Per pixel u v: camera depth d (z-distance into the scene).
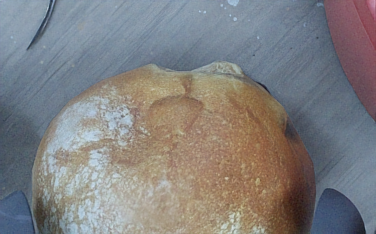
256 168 0.203
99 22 0.268
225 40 0.261
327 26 0.257
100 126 0.210
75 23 0.270
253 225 0.201
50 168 0.212
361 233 0.199
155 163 0.199
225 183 0.198
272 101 0.223
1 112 0.270
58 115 0.225
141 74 0.225
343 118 0.252
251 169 0.202
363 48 0.204
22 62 0.271
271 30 0.259
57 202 0.208
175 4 0.265
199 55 0.262
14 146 0.267
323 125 0.253
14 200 0.199
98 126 0.210
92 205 0.198
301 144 0.232
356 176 0.249
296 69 0.256
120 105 0.216
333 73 0.254
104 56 0.267
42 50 0.270
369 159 0.249
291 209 0.210
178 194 0.194
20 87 0.270
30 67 0.270
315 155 0.252
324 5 0.254
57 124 0.220
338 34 0.235
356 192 0.249
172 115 0.207
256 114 0.214
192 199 0.195
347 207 0.199
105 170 0.200
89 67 0.267
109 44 0.267
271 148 0.209
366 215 0.247
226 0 0.263
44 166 0.215
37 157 0.224
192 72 0.226
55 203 0.209
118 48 0.266
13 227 0.192
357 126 0.251
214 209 0.196
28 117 0.268
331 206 0.196
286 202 0.208
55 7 0.271
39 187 0.218
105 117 0.212
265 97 0.223
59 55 0.269
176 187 0.195
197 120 0.206
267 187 0.204
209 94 0.214
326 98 0.254
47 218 0.213
